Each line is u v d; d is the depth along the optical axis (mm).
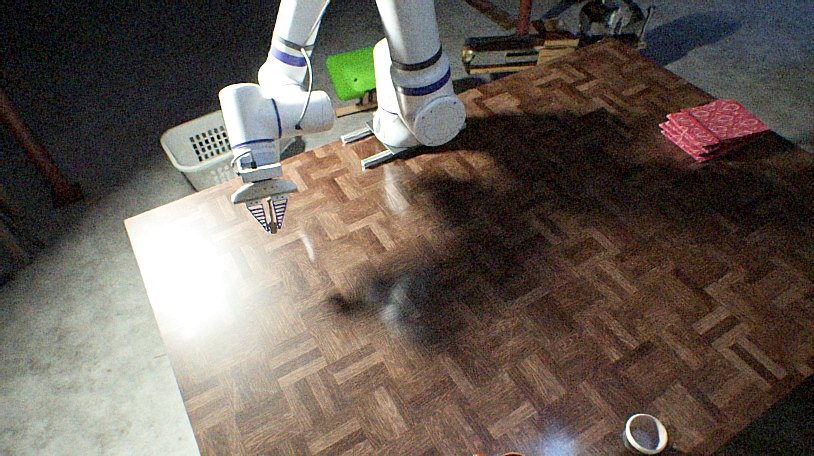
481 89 1910
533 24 3166
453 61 3695
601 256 1397
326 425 1111
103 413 2061
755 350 1211
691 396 1141
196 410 1137
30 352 2242
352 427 1108
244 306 1310
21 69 3710
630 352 1212
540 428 1101
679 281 1341
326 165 1651
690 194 1544
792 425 1991
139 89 3525
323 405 1140
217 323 1279
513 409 1128
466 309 1295
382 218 1499
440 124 1421
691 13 4098
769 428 1985
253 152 1227
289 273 1376
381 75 1519
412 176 1612
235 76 3611
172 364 1209
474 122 1783
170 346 1240
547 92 1892
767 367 1183
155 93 3492
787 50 3725
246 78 3593
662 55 3707
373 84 2593
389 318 1281
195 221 1502
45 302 2409
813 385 2094
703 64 3624
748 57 3673
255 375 1188
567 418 1114
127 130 3236
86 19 4179
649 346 1222
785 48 3743
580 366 1191
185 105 3398
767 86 3441
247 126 1222
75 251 2606
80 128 3256
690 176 1594
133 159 3056
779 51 3718
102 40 3959
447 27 4011
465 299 1314
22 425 2035
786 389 1148
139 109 3377
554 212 1505
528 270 1371
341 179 1608
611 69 1983
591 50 2074
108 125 3271
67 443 1987
